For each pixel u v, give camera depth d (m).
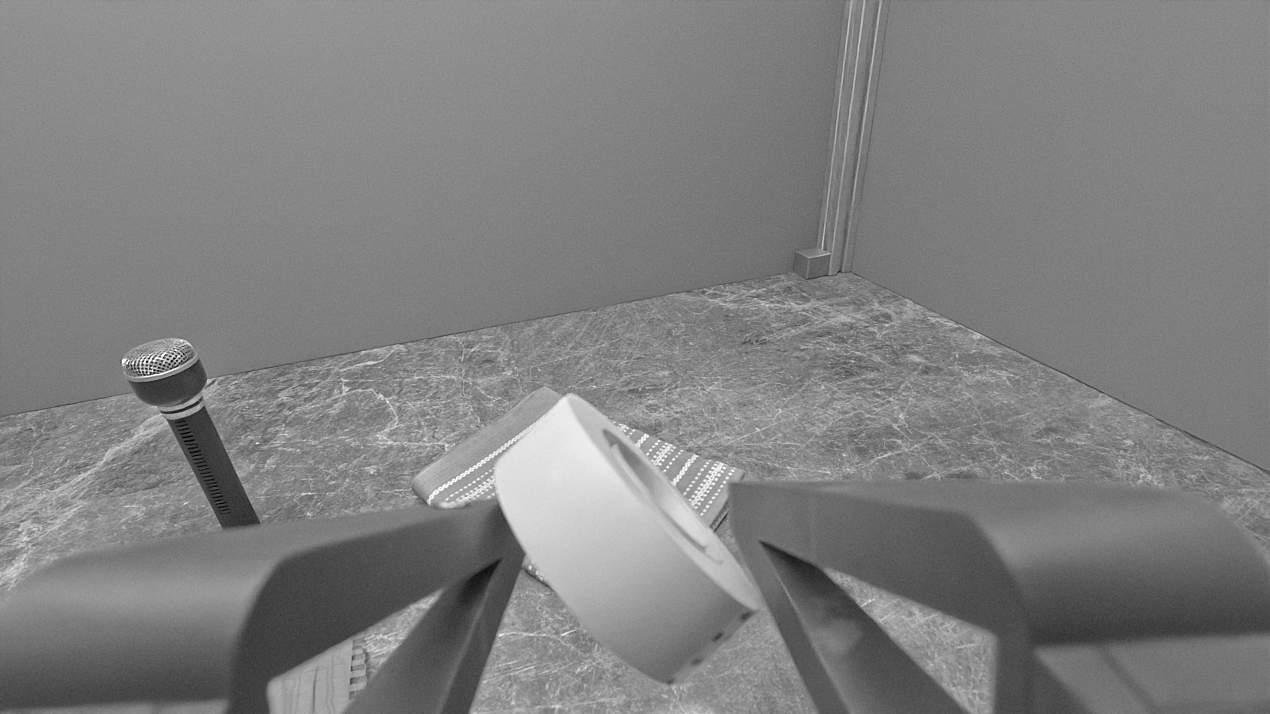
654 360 0.677
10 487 0.522
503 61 0.645
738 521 0.112
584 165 0.726
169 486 0.513
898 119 0.752
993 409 0.560
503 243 0.734
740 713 0.319
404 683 0.078
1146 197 0.509
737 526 0.113
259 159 0.608
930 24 0.679
